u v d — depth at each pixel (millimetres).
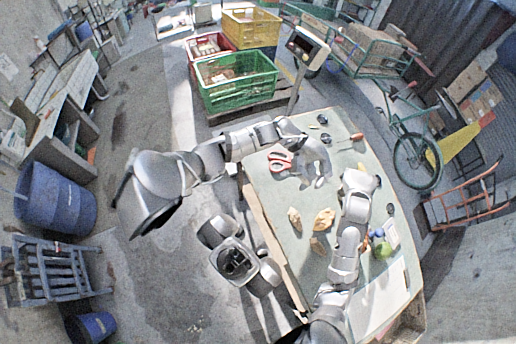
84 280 693
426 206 1407
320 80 1862
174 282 1059
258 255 1148
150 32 2365
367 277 444
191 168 242
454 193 1534
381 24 1872
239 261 420
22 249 293
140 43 2170
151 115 1516
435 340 311
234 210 1276
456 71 1018
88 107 1460
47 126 539
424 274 940
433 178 1042
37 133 517
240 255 429
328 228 494
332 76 1931
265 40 1399
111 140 1398
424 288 798
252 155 556
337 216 508
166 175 178
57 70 821
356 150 597
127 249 1093
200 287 1069
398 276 439
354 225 288
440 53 1130
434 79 1554
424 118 1938
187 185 249
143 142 1408
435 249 1090
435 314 495
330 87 1833
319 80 1860
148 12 3248
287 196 519
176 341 876
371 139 1613
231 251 431
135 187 145
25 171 456
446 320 365
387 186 559
